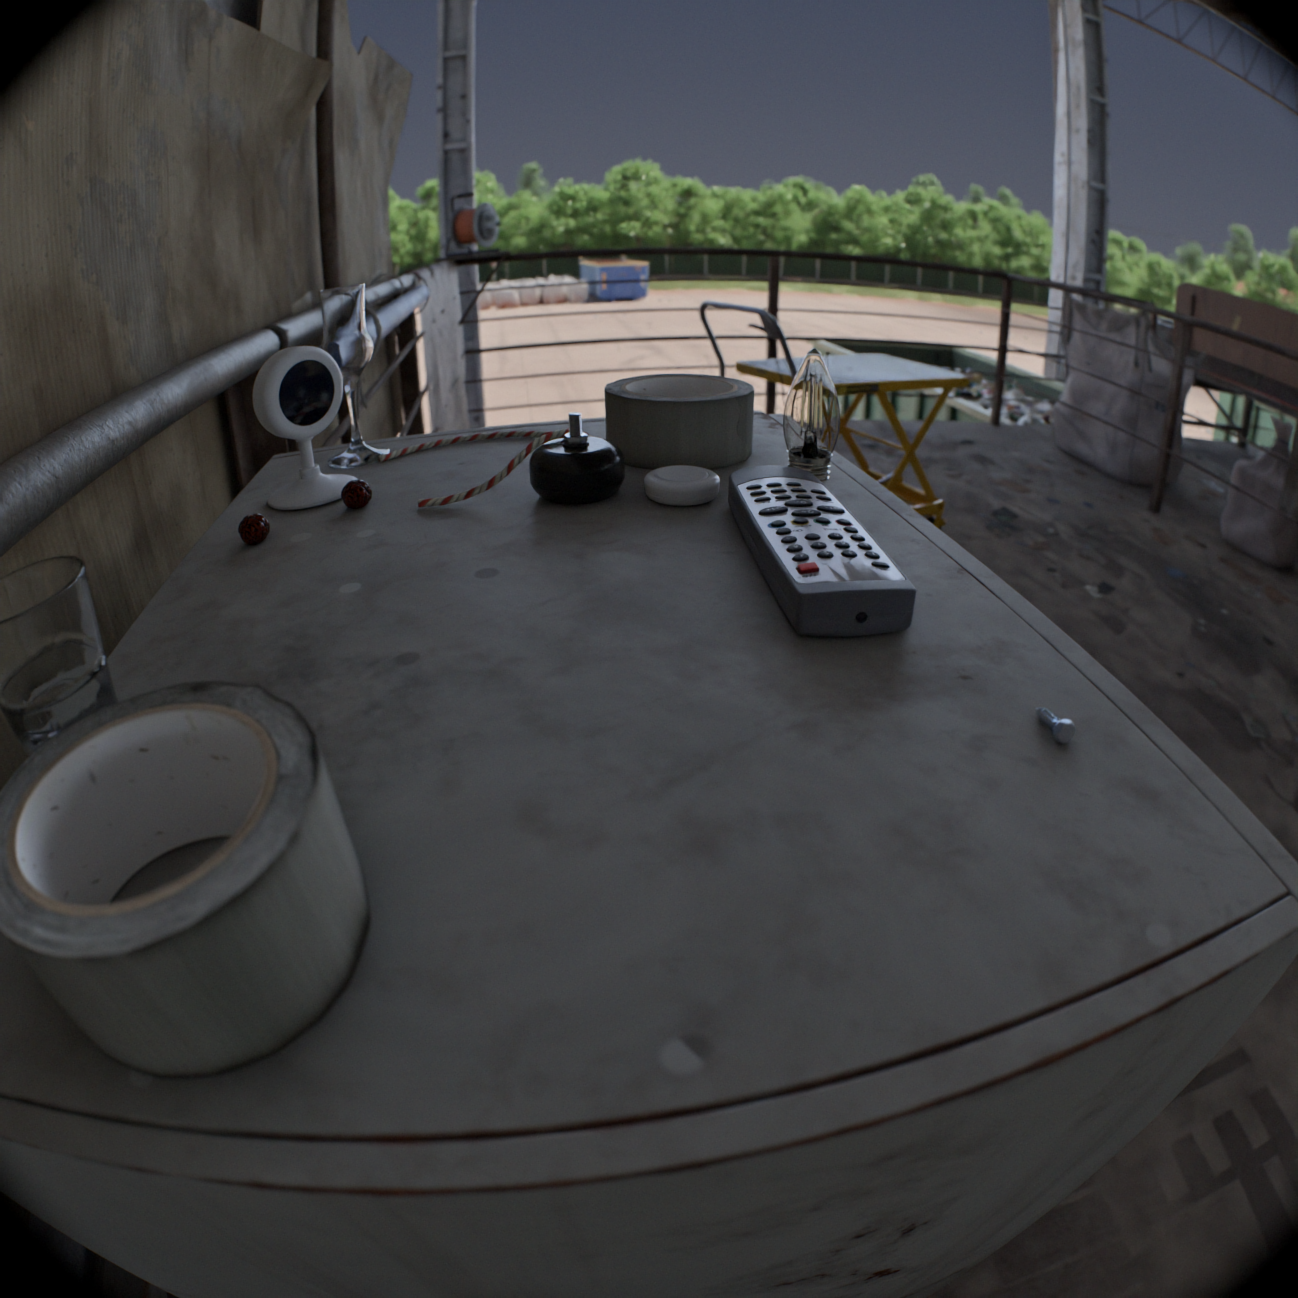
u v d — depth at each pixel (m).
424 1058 0.152
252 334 0.667
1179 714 1.798
